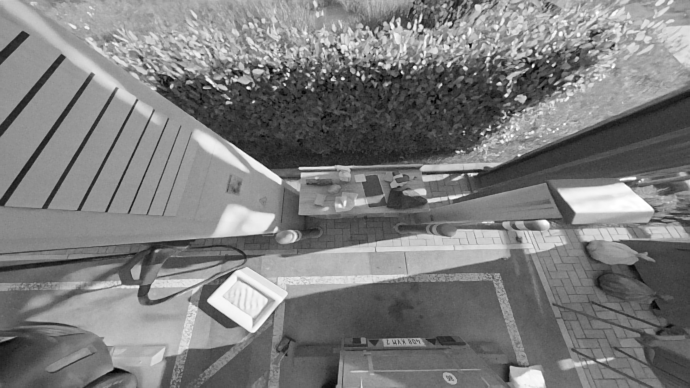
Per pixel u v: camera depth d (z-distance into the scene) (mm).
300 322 1533
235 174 714
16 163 241
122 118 358
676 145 593
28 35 257
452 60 1015
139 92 394
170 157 455
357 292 1608
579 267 1647
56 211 275
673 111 789
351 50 1007
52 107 273
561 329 1480
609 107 2202
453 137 1726
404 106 1352
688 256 1328
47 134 270
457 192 1939
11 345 1135
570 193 559
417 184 1083
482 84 1153
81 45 310
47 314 1593
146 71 998
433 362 1059
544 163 1317
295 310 1566
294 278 1659
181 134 488
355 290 1614
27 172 252
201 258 1741
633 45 910
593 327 1481
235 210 704
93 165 314
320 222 1848
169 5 3182
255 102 1228
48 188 266
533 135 2044
